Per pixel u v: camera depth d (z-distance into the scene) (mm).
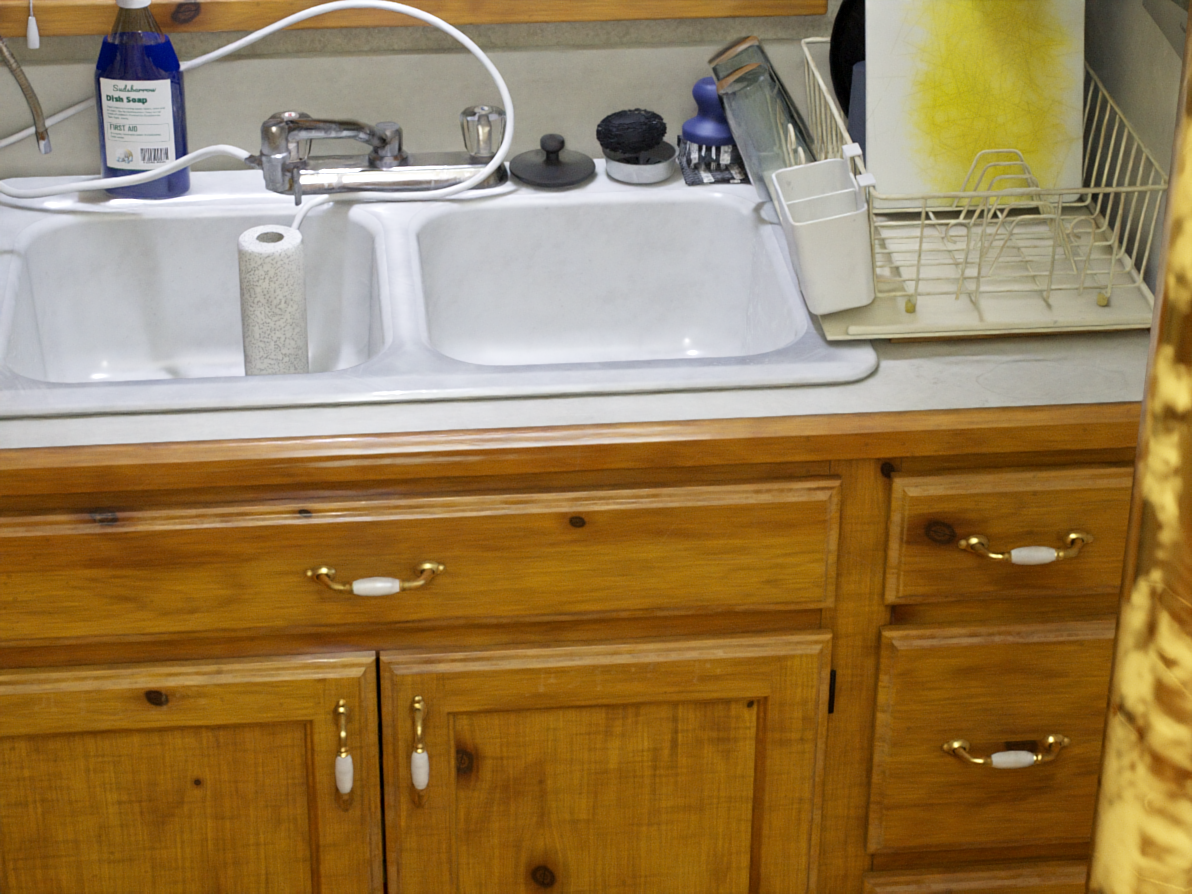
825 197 2683
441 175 2970
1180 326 221
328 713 2659
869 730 2761
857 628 2701
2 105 2975
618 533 2597
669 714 2712
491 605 2620
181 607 2585
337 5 2918
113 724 2639
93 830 2705
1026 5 2842
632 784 2748
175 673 2626
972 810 2798
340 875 2752
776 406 2587
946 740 2752
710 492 2593
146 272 2951
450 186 2973
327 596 2596
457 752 2707
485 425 2548
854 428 2568
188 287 2963
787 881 2816
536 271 2998
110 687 2620
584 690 2678
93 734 2652
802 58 3047
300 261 2712
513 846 2769
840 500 2615
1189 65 214
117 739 2658
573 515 2582
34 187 2972
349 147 3041
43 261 2904
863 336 2665
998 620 2712
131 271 2949
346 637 2644
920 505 2618
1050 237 2862
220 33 2982
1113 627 2716
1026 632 2708
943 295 2742
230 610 2592
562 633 2668
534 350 3031
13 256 2825
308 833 2734
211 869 2743
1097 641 2714
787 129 3086
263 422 2549
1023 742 2764
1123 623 238
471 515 2571
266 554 2567
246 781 2697
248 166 3039
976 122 2861
